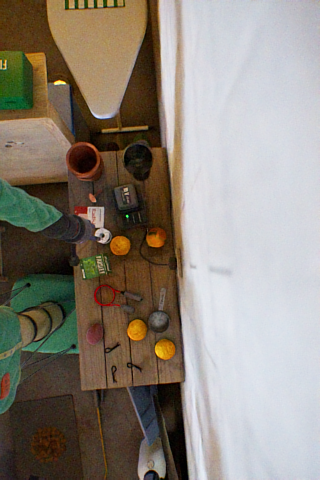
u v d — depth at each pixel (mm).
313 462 135
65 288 1824
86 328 1202
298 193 129
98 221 1220
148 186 1229
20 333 1052
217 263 329
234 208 238
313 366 128
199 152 394
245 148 198
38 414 1960
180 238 874
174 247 1281
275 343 171
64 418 1961
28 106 1015
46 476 1944
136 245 1218
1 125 1182
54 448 1937
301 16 116
